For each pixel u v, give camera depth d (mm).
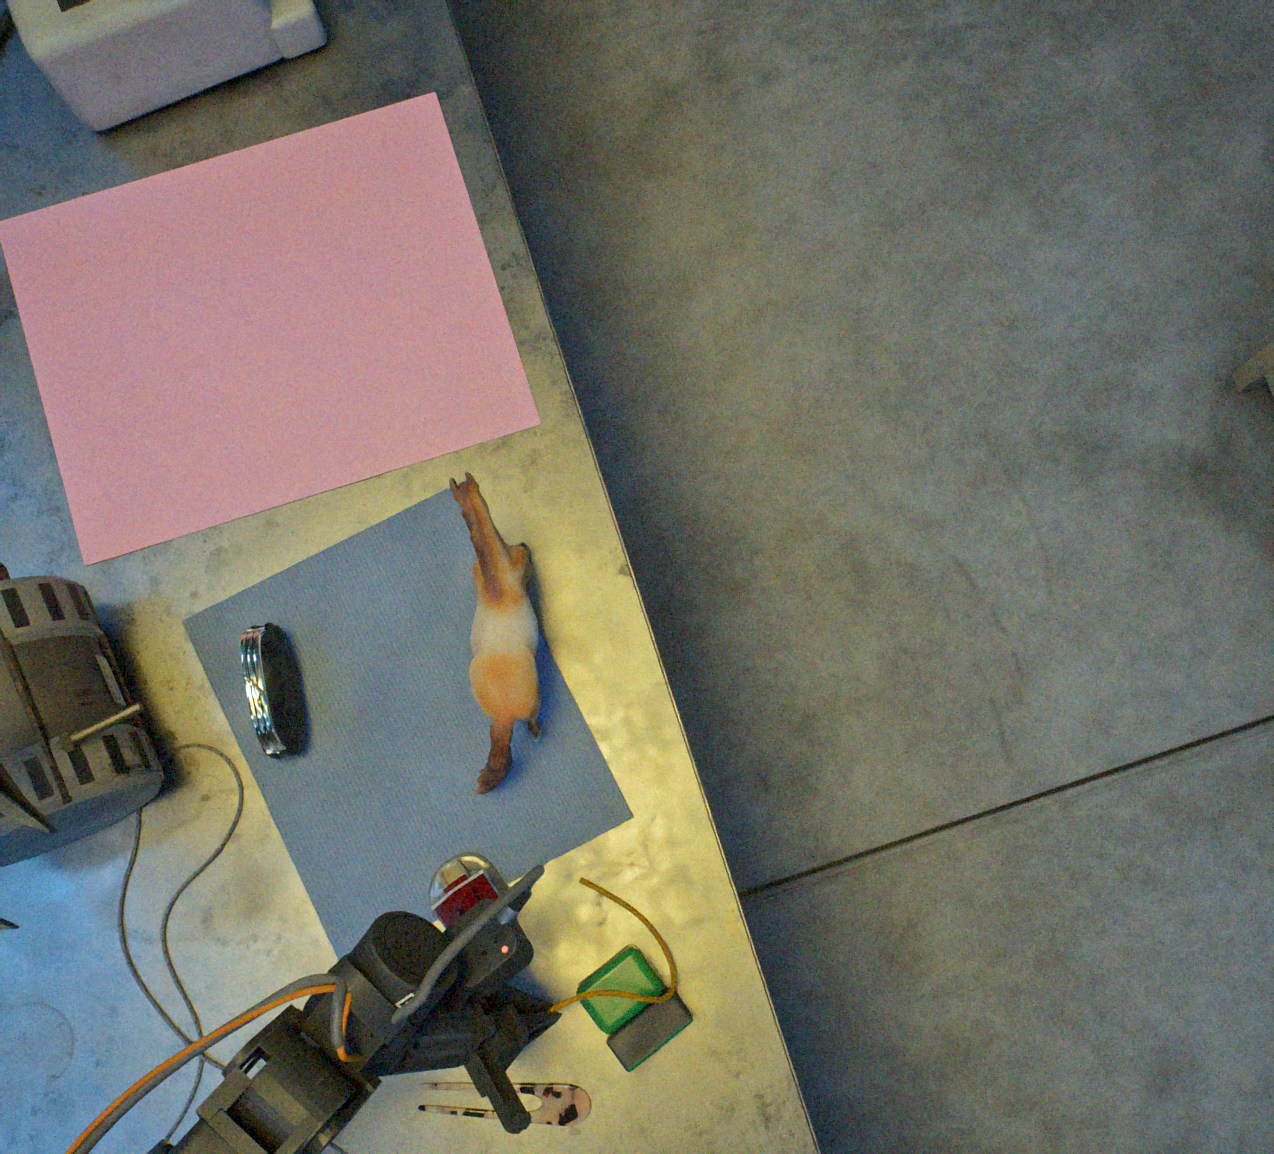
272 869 1147
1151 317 2223
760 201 2254
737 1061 1123
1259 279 2233
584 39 2300
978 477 2179
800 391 2202
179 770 1160
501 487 1200
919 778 2103
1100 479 2179
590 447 1207
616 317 2221
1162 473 2181
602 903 1143
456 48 1267
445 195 1240
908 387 2203
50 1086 1118
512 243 1236
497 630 1052
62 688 1037
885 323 2220
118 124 1243
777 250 2240
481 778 1117
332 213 1237
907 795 2099
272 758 1158
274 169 1244
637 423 2193
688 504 2171
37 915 1140
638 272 2233
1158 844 2087
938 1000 2050
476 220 1239
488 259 1230
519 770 1156
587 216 2249
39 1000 1129
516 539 1192
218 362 1215
